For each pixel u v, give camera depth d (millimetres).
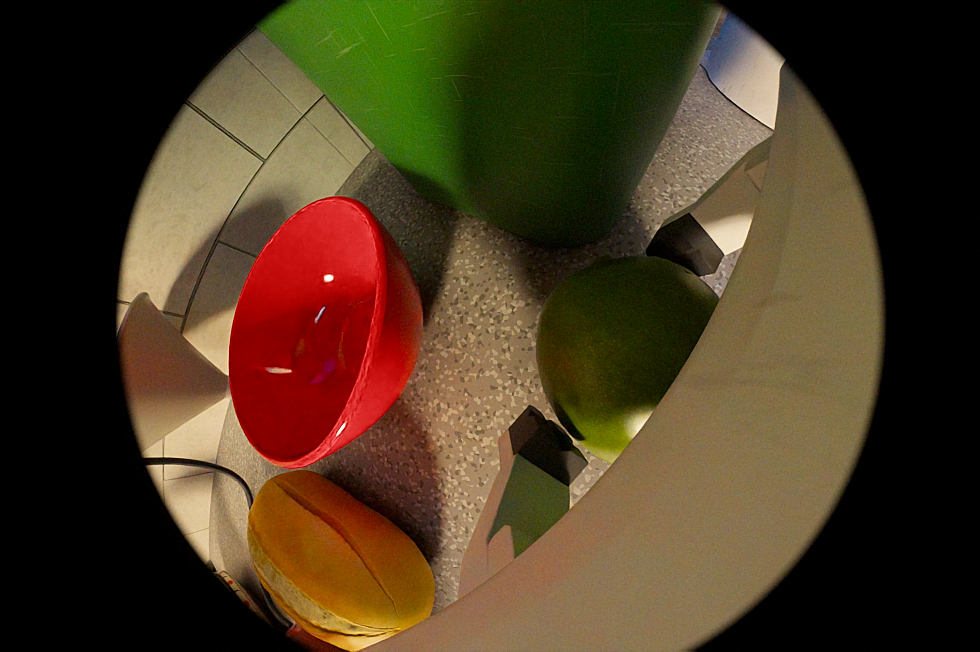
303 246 98
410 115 61
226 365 148
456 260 125
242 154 97
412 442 106
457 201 116
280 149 118
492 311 113
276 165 123
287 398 90
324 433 79
